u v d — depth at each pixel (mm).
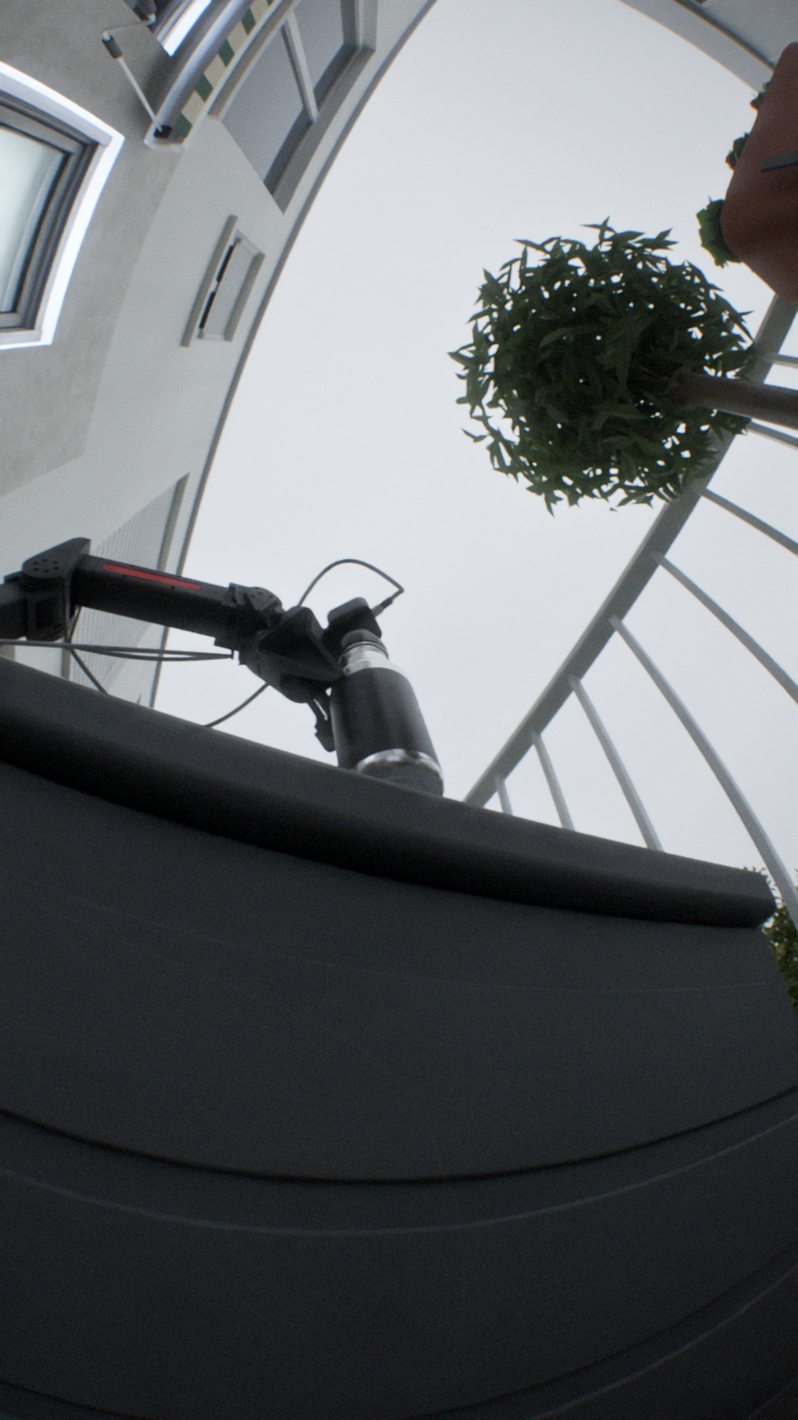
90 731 148
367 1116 102
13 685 147
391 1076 113
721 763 442
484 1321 58
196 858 147
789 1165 101
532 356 422
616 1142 109
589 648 724
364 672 411
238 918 138
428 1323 57
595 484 507
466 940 160
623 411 343
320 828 162
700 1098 127
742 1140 115
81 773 148
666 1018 154
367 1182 89
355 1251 72
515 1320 59
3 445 1362
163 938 121
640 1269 71
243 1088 99
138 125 887
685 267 315
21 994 92
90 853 133
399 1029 125
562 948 171
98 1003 100
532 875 181
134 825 146
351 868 173
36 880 119
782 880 328
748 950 204
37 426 1526
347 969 135
